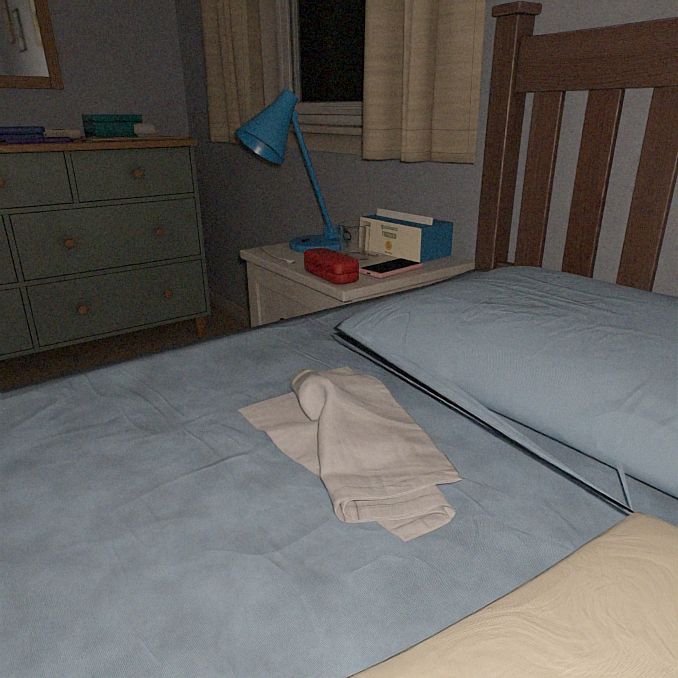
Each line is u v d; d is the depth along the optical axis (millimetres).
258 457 665
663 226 1026
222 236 2700
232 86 1972
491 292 878
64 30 2329
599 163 1090
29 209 2021
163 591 482
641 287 1079
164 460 663
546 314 774
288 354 934
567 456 660
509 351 712
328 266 1249
